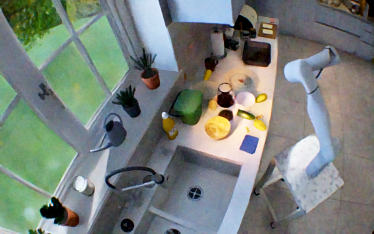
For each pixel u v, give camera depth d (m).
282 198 1.629
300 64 0.614
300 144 1.064
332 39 2.607
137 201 0.956
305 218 1.436
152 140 1.143
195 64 1.470
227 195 1.157
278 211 1.565
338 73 2.371
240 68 1.440
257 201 1.681
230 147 1.101
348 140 1.741
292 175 0.969
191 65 1.405
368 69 2.276
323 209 1.420
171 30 1.033
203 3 0.856
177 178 1.294
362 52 2.338
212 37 1.450
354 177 1.470
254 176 0.969
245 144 1.080
